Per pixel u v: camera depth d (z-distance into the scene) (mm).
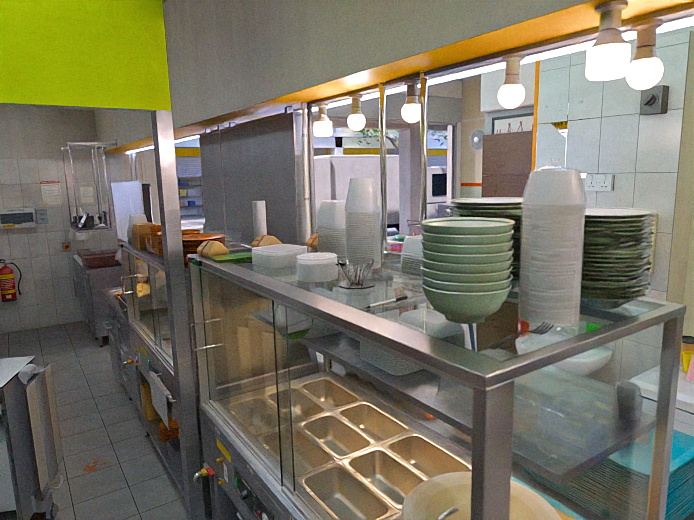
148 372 2940
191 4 2947
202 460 2362
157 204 7025
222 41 2623
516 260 1286
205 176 3567
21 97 1712
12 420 2492
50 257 6292
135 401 3757
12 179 5967
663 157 2478
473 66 1551
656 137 2494
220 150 3266
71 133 6247
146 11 1892
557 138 2938
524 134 3588
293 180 2478
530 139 3552
